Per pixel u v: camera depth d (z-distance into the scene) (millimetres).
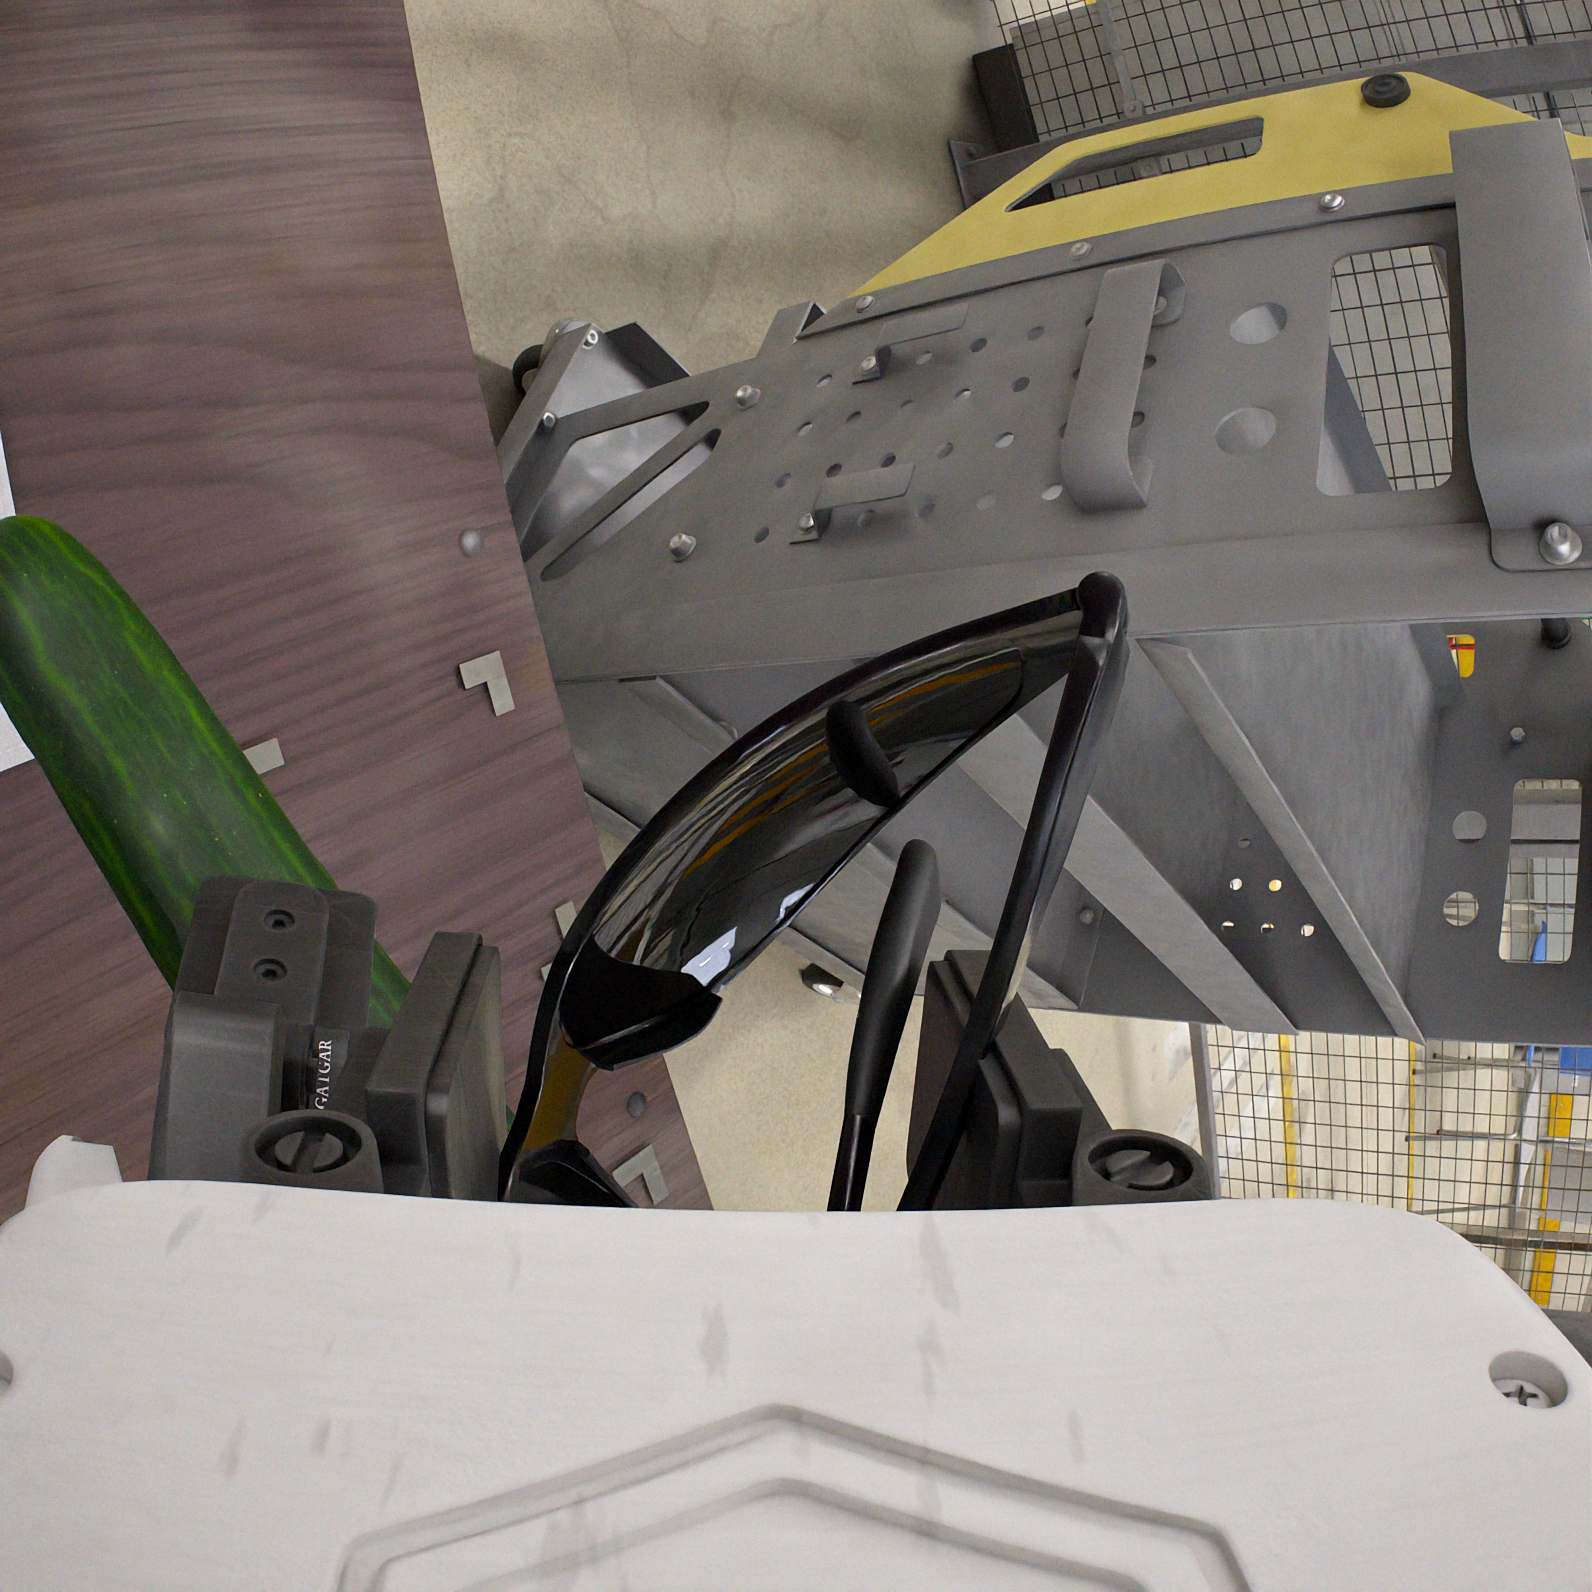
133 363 300
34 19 255
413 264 373
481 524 399
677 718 856
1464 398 540
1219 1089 2568
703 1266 65
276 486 340
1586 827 1011
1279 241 665
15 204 264
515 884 410
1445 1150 4736
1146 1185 102
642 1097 451
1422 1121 4289
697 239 1381
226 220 318
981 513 696
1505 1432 51
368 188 357
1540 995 970
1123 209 757
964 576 674
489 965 133
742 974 1438
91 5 269
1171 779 1129
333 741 357
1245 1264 67
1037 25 1676
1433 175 613
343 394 356
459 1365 55
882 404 801
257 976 179
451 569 390
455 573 392
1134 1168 107
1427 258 1556
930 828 1097
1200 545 591
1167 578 593
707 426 913
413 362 376
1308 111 703
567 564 1088
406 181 368
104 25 274
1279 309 788
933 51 1778
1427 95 647
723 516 841
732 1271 65
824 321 889
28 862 281
